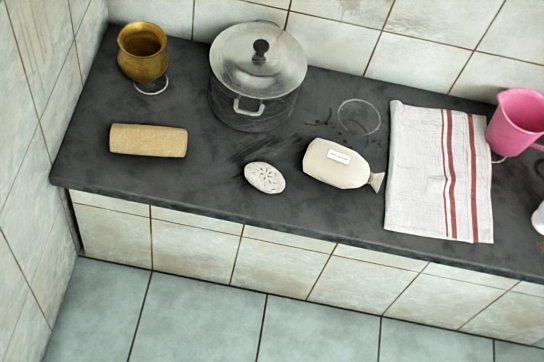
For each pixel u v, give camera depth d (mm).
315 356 1606
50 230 1356
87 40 1336
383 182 1354
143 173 1287
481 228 1328
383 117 1441
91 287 1617
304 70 1306
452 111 1471
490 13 1282
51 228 1360
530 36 1316
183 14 1417
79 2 1230
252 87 1263
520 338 1667
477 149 1427
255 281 1620
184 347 1573
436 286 1475
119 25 1472
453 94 1501
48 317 1489
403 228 1301
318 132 1395
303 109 1421
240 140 1358
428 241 1297
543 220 1308
